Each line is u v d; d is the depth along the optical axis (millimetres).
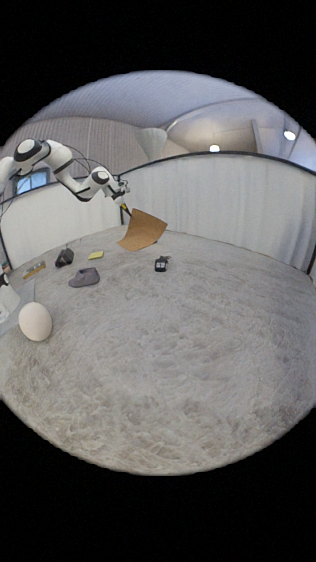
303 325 178
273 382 104
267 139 1186
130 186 1045
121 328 256
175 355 202
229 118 954
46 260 634
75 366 162
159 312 298
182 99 609
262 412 61
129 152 1795
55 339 203
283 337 179
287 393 64
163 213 984
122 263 524
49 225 757
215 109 766
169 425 86
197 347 213
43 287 377
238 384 130
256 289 344
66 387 117
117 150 1596
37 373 112
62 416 58
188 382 154
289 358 128
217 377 153
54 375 128
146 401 126
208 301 321
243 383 129
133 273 453
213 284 383
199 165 600
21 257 617
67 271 485
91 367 169
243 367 156
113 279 423
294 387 64
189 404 118
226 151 418
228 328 241
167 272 452
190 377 161
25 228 577
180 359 194
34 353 150
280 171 298
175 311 299
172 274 440
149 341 230
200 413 100
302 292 288
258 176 411
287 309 246
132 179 993
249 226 605
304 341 139
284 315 232
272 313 250
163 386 150
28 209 539
